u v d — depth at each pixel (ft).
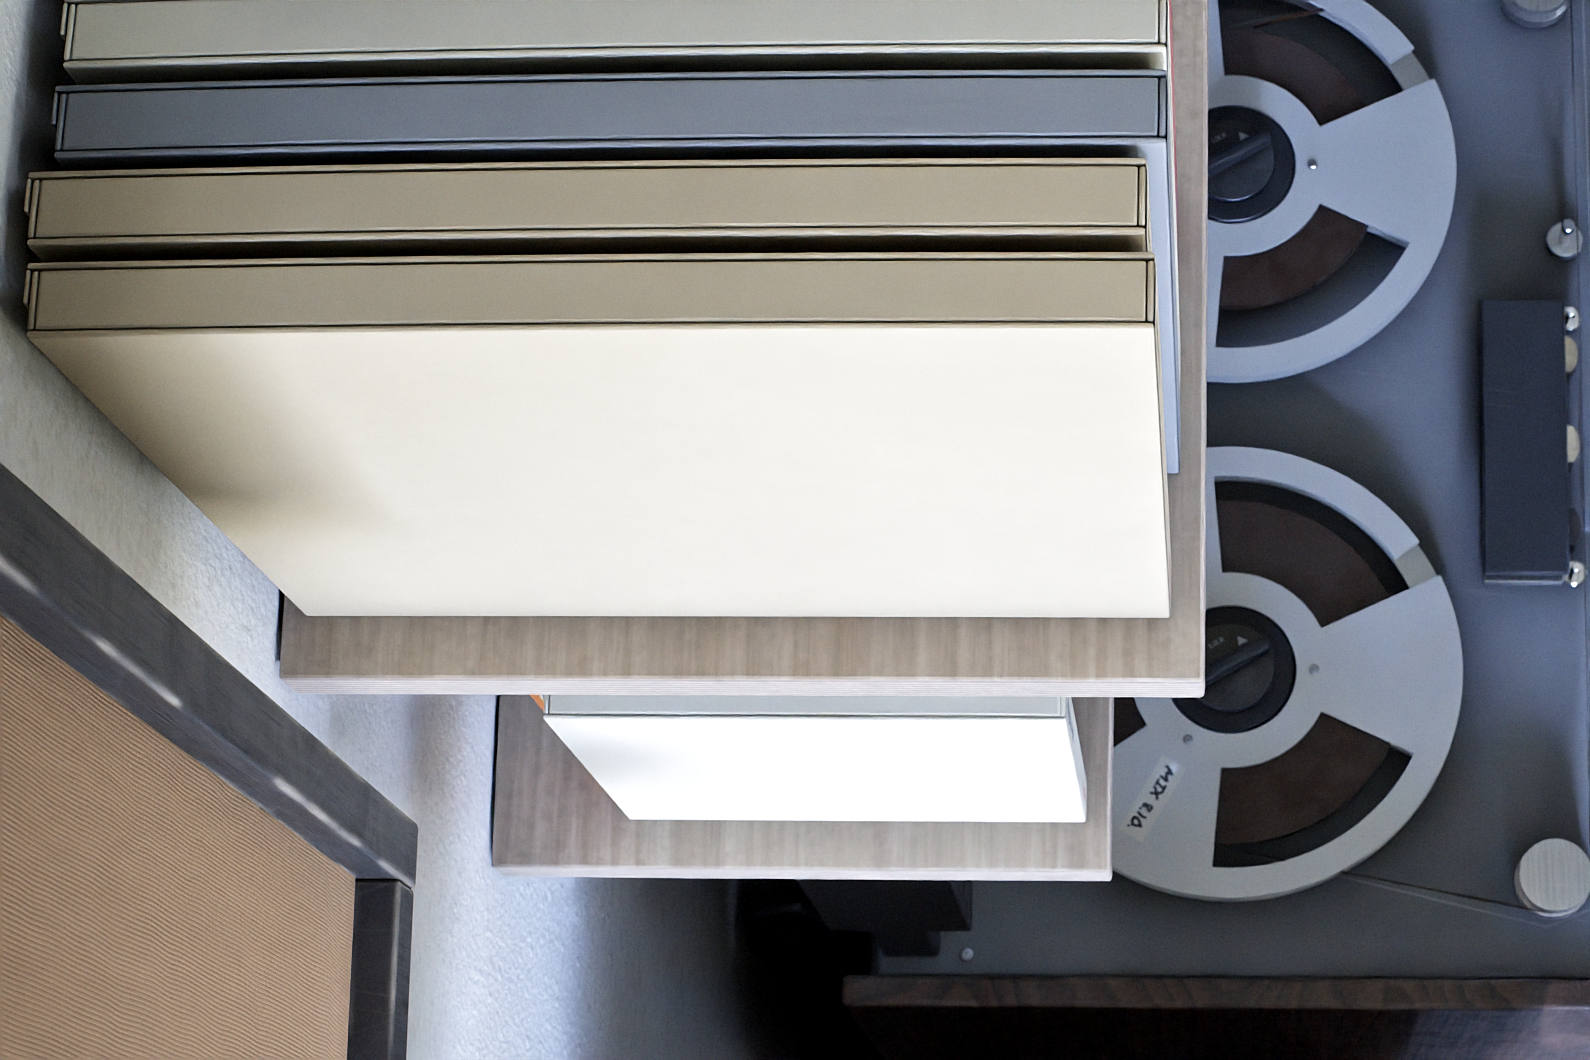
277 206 2.755
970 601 3.553
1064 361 2.797
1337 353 6.712
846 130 2.757
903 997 6.480
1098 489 3.153
